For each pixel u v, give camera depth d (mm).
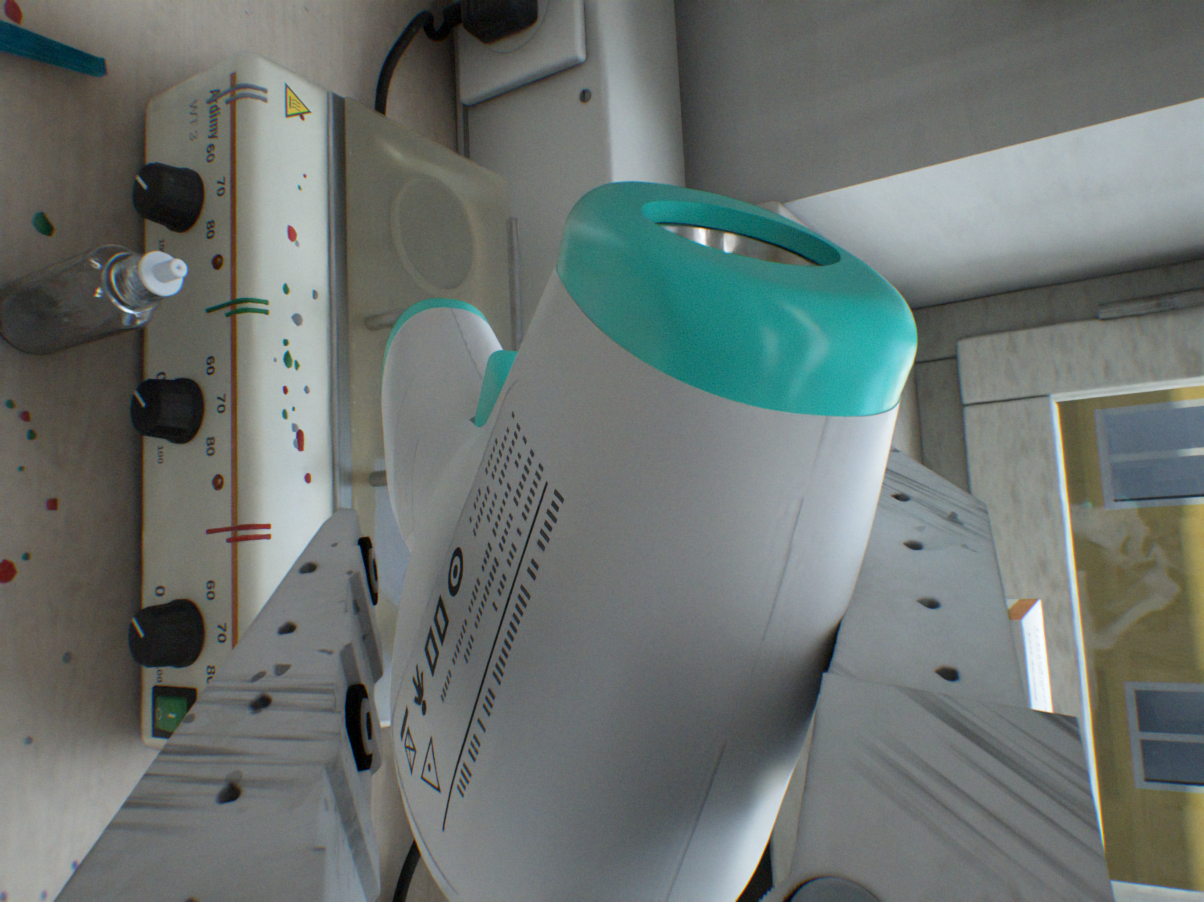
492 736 91
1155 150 485
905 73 502
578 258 82
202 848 66
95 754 315
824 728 61
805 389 68
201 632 302
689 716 80
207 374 313
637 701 79
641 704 79
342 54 453
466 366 184
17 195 312
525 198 493
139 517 338
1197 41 429
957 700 62
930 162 491
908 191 526
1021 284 743
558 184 481
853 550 79
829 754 59
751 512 72
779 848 493
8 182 309
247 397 303
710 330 68
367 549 105
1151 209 577
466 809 96
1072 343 714
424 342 195
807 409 69
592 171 470
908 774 57
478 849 95
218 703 79
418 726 109
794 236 90
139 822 68
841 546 77
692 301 69
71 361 322
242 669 83
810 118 530
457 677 98
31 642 301
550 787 86
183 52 374
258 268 310
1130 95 442
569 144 479
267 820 68
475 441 120
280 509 307
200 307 317
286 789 70
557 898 91
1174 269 701
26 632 300
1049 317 746
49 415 313
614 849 87
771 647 79
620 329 74
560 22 476
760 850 100
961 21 488
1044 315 748
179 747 75
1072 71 457
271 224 315
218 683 82
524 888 92
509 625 88
